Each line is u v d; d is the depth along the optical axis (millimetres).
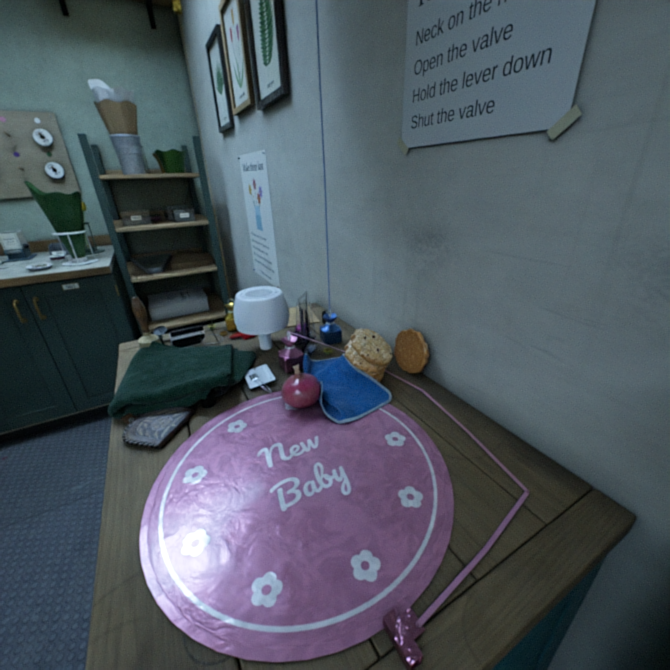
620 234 365
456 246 567
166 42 2032
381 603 335
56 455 1727
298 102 937
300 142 983
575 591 424
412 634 312
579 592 444
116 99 1700
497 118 449
